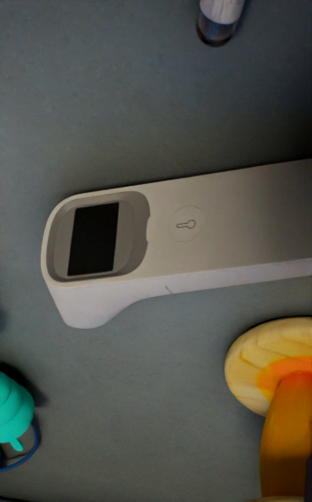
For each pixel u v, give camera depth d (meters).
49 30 0.266
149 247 0.296
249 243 0.281
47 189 0.324
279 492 0.341
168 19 0.256
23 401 0.428
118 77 0.276
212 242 0.287
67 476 0.523
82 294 0.304
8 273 0.369
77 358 0.414
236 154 0.294
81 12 0.259
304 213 0.279
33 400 0.455
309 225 0.276
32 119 0.297
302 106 0.273
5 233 0.348
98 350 0.406
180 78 0.272
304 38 0.253
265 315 0.363
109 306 0.311
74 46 0.269
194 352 0.394
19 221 0.341
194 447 0.466
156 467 0.493
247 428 0.440
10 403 0.418
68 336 0.401
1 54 0.277
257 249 0.279
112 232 0.306
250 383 0.386
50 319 0.392
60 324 0.394
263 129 0.283
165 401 0.433
